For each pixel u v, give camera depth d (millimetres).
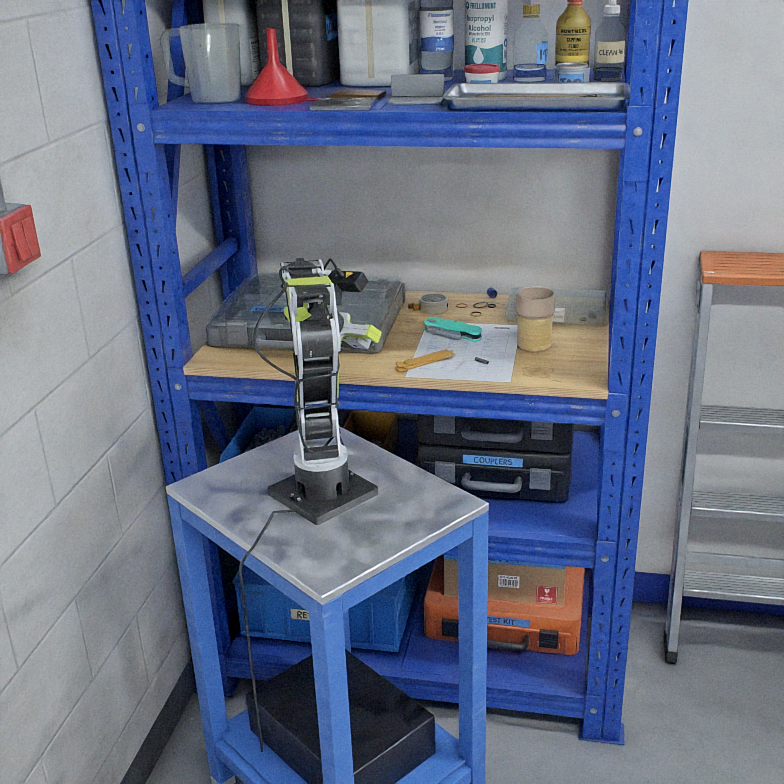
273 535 1647
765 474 2496
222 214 2439
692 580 2458
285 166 2385
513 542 2099
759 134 2145
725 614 2680
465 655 1851
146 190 1907
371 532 1646
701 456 2508
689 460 2334
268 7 1972
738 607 2684
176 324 2025
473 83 1850
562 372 1979
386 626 2369
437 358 2032
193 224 2299
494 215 2338
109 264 1911
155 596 2213
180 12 2030
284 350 2121
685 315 2355
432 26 1973
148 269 1982
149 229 1942
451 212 2355
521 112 1708
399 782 1923
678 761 2230
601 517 2030
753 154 2166
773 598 2399
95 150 1833
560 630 2348
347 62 1989
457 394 1970
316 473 1686
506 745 2286
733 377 2399
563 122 1703
